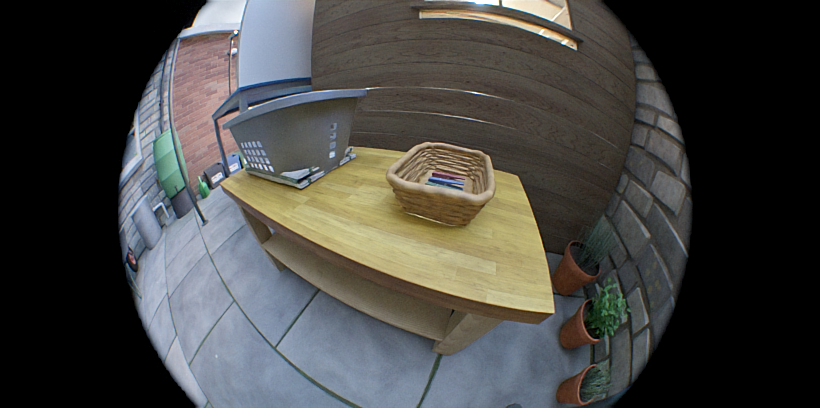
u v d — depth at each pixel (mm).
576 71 313
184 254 570
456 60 526
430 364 437
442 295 182
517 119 569
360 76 696
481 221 277
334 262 239
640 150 231
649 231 186
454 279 190
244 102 578
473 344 486
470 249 228
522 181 699
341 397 315
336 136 383
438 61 554
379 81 686
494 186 233
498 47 425
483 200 209
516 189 379
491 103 579
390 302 450
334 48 628
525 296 162
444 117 691
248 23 263
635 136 245
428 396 338
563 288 569
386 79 671
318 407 259
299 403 249
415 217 282
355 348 475
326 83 767
